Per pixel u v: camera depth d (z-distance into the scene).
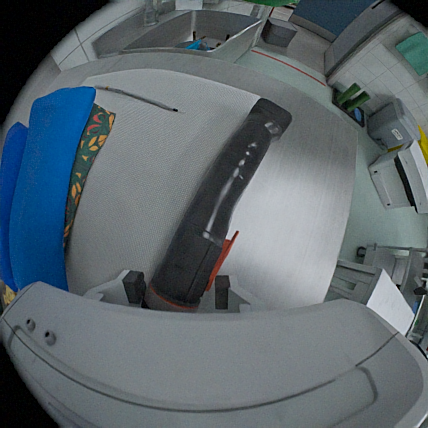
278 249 0.136
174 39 0.219
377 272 0.273
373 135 1.354
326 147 0.148
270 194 0.133
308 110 0.143
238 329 0.053
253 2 0.156
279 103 0.135
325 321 0.057
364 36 0.449
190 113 0.114
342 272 0.367
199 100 0.115
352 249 1.304
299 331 0.053
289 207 0.138
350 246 1.296
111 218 0.101
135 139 0.104
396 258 1.148
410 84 0.598
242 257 0.129
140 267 0.108
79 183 0.080
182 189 0.115
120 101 0.094
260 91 0.130
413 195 0.991
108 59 0.074
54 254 0.062
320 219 0.146
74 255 0.090
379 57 0.561
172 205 0.114
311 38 1.285
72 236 0.090
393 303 0.286
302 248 0.141
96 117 0.072
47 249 0.056
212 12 0.161
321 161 0.146
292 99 0.139
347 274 0.348
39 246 0.050
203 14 0.166
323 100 1.242
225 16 0.183
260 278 0.132
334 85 1.246
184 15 0.142
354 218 1.305
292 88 0.139
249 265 0.130
